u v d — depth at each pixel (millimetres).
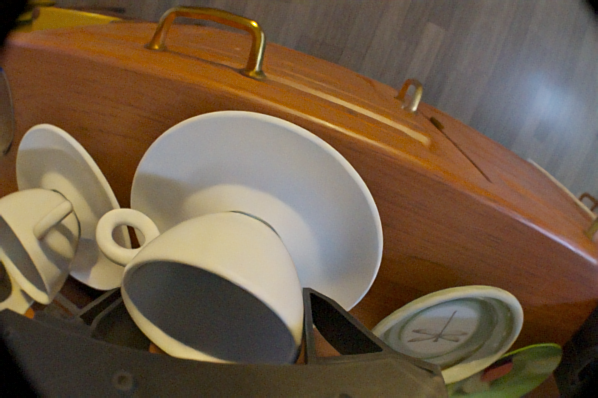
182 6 198
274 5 837
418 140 271
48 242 107
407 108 378
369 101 315
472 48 812
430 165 123
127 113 125
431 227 132
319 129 120
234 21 201
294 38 883
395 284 150
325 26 855
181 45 269
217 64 229
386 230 136
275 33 881
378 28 836
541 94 825
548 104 834
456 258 138
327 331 110
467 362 156
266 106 118
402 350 162
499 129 917
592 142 847
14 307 127
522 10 702
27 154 131
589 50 684
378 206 131
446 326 150
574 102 801
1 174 161
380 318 163
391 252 141
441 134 320
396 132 226
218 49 308
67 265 122
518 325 127
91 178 134
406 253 140
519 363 173
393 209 131
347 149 121
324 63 615
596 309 145
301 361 193
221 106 119
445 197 125
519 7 700
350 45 874
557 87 796
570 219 286
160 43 214
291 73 305
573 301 146
